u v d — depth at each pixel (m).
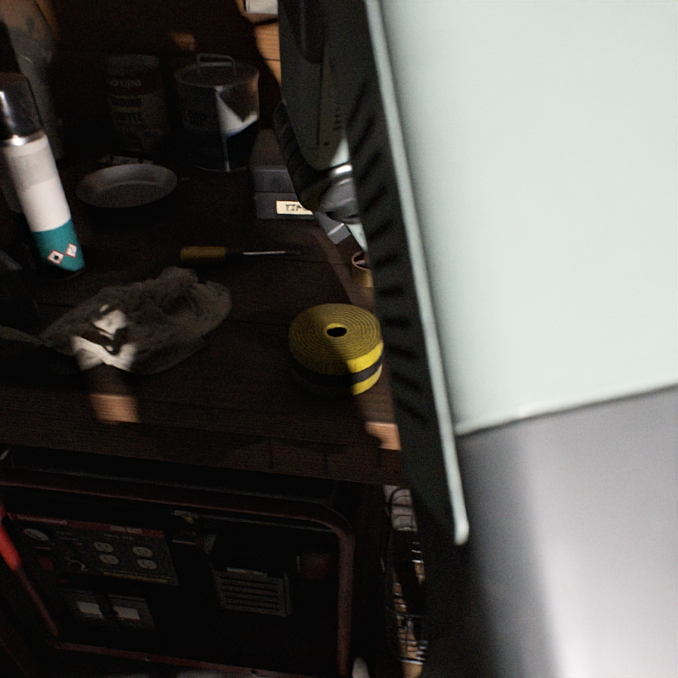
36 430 0.724
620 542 0.111
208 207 0.953
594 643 0.111
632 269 0.108
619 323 0.109
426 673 0.175
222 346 0.698
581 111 0.105
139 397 0.635
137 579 1.121
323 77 0.312
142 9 1.062
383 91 0.112
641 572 0.111
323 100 0.333
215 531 1.109
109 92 1.058
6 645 1.167
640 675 0.112
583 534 0.110
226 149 1.023
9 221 0.853
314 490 0.942
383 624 1.306
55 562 1.111
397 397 0.157
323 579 1.250
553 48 0.104
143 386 0.647
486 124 0.104
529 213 0.105
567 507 0.109
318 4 0.261
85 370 0.665
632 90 0.106
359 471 0.697
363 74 0.125
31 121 0.677
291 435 0.638
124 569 1.103
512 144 0.104
